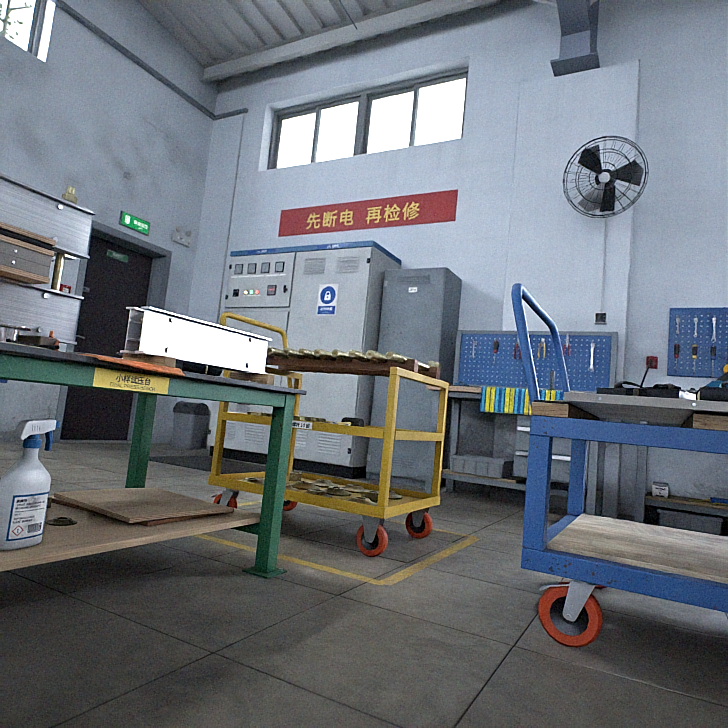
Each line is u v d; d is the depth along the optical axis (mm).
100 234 5481
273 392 1682
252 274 5223
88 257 1372
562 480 3465
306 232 5712
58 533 1291
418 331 4503
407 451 4405
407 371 2111
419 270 4575
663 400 1228
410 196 5179
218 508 1659
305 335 4831
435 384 2377
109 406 5741
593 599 1336
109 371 1179
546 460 1357
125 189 5591
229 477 2496
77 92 5102
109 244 5669
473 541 2489
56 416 5033
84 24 5115
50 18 4892
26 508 1145
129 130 5606
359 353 2193
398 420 4479
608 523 1820
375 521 2022
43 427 1192
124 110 5546
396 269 5049
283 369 2770
